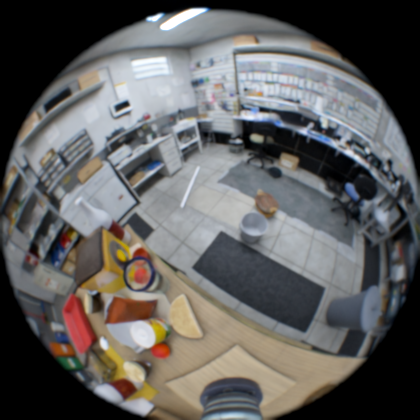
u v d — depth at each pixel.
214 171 2.159
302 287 0.948
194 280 1.178
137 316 0.214
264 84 1.166
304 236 1.264
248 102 1.639
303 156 1.806
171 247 1.421
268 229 1.396
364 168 0.940
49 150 0.473
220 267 1.224
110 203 1.472
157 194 2.007
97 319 0.264
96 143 1.134
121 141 1.466
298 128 1.281
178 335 0.261
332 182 1.562
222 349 0.226
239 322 0.272
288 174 1.932
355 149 0.849
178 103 1.818
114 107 0.990
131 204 1.804
